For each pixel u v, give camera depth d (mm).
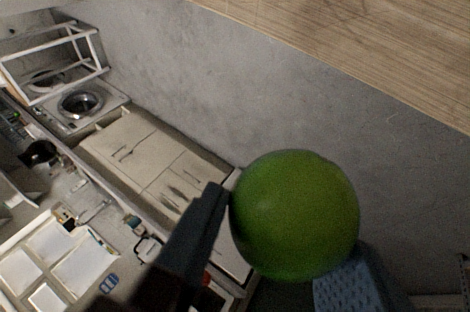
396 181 1171
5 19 1847
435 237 1253
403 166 1093
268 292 1958
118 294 1634
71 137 1851
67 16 1988
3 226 1751
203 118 1814
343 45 211
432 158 983
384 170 1172
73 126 1909
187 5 1202
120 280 1695
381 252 1628
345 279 78
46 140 1779
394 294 62
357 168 1268
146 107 2249
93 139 1855
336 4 192
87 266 1832
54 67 2377
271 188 69
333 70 996
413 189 1141
